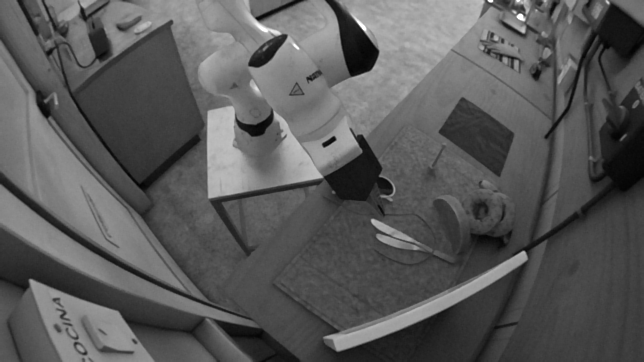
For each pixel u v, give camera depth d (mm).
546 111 846
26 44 473
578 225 349
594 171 360
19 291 114
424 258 565
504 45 1043
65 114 791
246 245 1290
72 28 1301
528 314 357
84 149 965
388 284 538
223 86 641
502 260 558
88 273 196
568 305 257
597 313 181
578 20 723
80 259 199
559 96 967
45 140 534
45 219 173
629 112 198
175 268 1247
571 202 419
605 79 371
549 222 596
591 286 225
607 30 283
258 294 529
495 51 995
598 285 210
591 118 443
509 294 585
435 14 2959
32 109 512
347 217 613
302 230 602
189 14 2883
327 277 546
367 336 264
